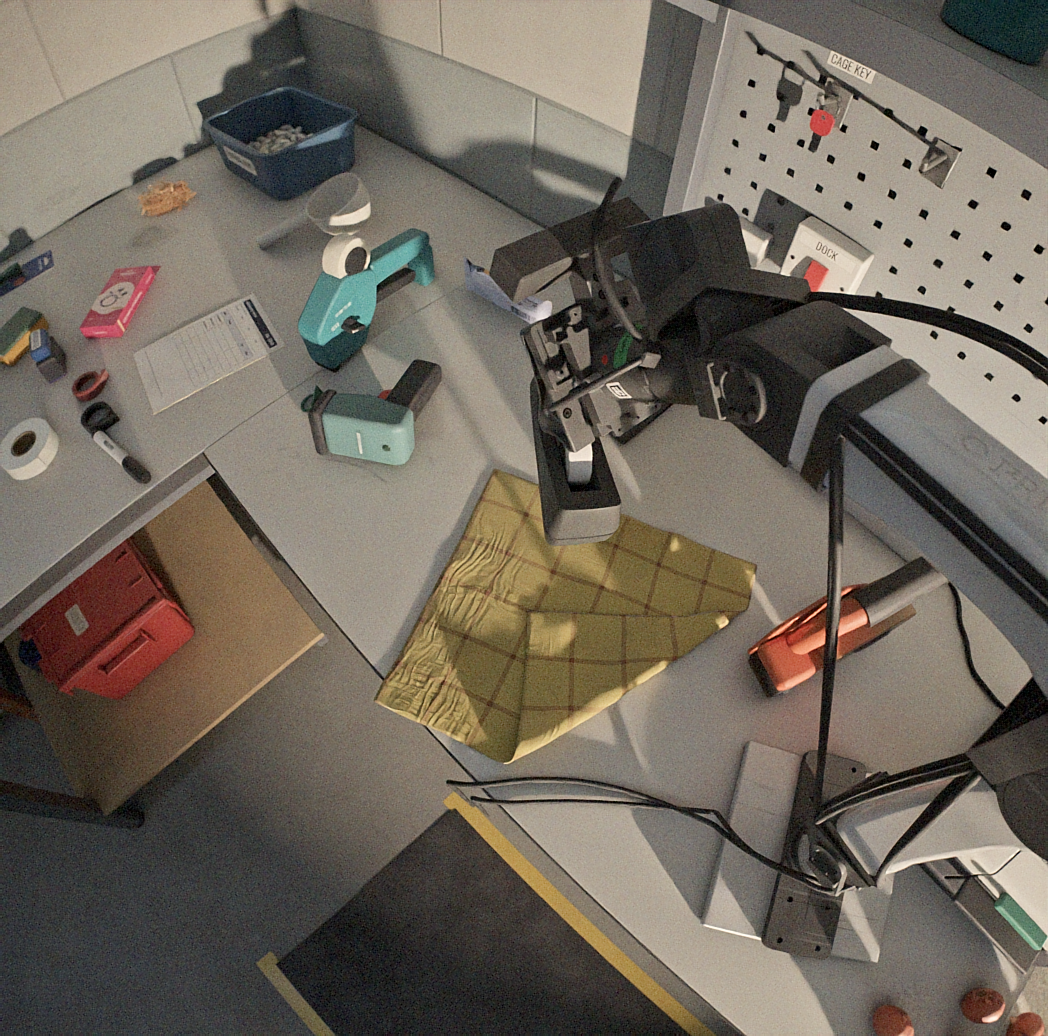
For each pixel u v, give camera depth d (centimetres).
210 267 92.2
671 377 37.1
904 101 46.8
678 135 69.5
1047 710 25.7
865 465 26.6
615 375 37.2
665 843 55.6
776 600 68.5
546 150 87.0
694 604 67.8
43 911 113.8
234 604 138.2
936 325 28.5
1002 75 23.4
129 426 75.9
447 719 60.4
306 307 73.7
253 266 92.3
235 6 94.5
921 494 21.7
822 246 61.2
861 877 40.7
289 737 142.3
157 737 121.7
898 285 60.3
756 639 66.2
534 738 58.7
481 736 59.8
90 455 73.4
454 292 90.1
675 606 67.6
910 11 30.1
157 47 89.8
